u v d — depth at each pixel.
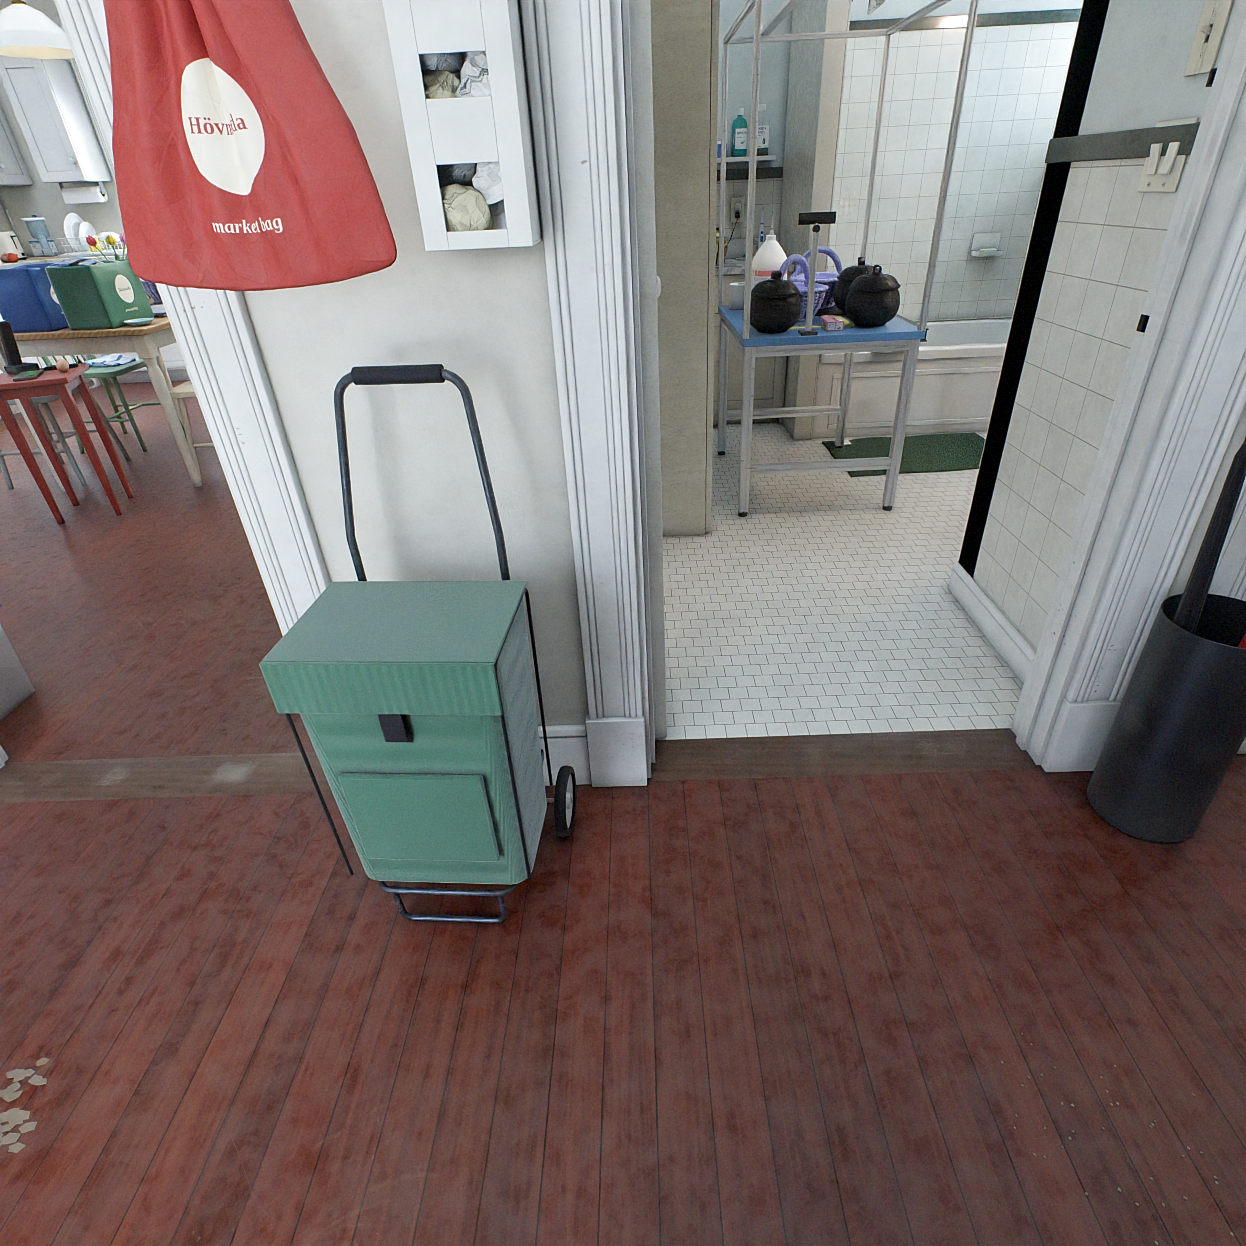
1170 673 1.297
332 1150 1.042
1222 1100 1.049
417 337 1.155
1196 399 1.192
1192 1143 1.005
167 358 5.591
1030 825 1.502
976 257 4.001
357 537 1.342
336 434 1.238
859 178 3.801
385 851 1.232
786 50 3.523
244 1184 1.011
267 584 1.374
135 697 2.033
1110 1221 0.935
